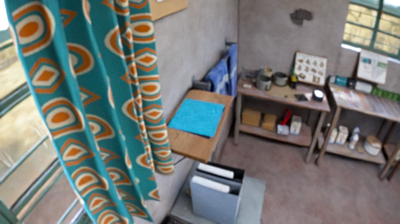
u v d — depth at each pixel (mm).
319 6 1834
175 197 1260
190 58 1144
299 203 1887
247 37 2418
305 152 2451
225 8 1706
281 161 2379
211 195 989
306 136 2400
